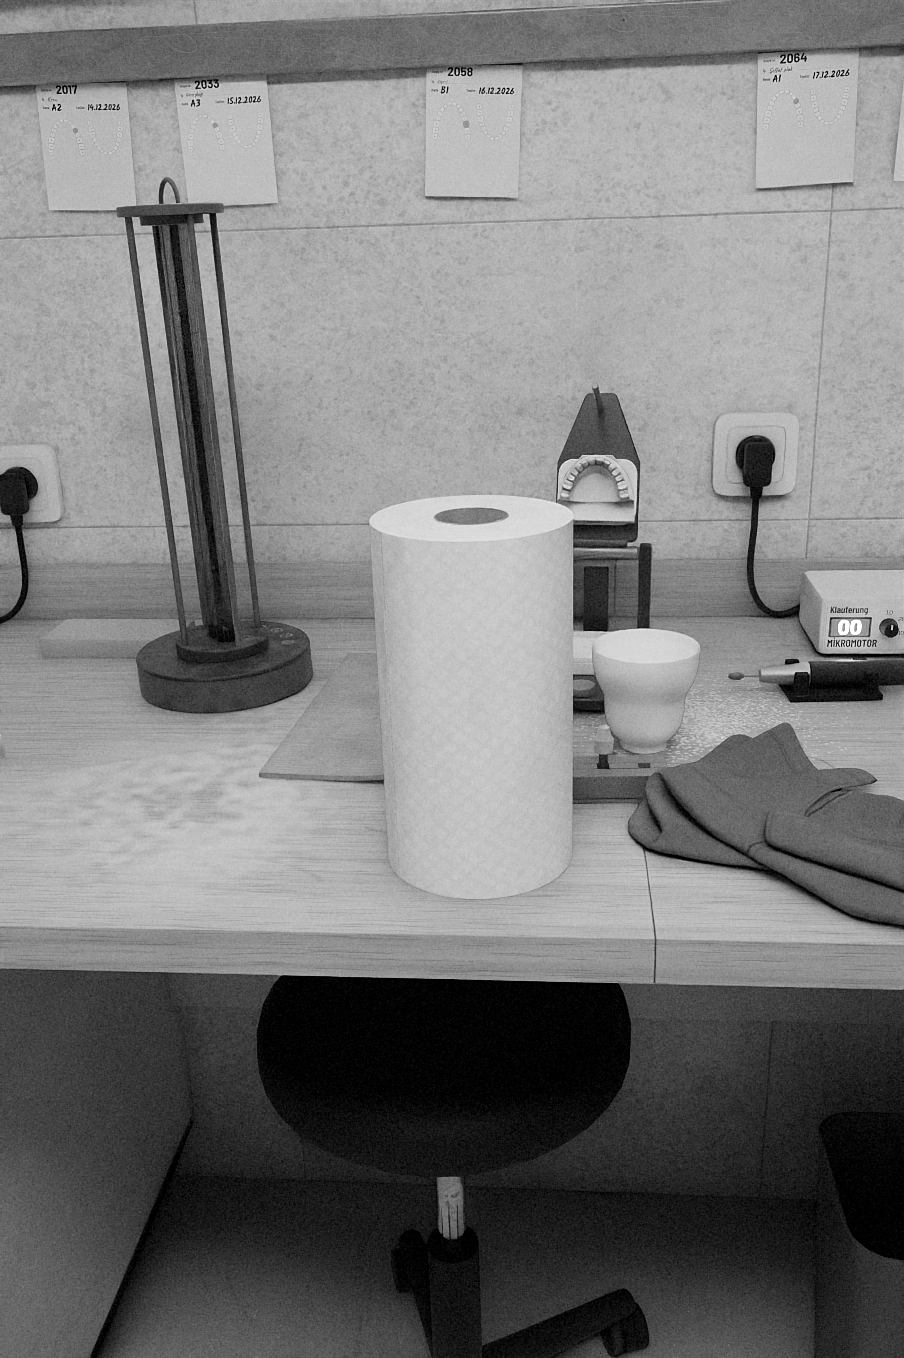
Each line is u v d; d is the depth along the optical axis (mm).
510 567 677
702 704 1038
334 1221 1539
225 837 836
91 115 1161
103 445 1278
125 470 1286
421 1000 1049
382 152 1154
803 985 703
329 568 1284
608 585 1154
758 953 698
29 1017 1091
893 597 1111
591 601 1160
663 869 776
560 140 1137
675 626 1242
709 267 1165
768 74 1099
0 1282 1035
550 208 1159
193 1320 1405
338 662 1170
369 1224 1533
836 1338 1191
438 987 1066
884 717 1000
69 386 1259
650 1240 1495
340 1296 1430
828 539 1248
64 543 1321
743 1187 1550
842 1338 1170
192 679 1043
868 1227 1312
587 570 1150
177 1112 1509
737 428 1206
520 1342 1244
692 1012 1424
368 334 1215
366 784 909
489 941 711
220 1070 1555
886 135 1112
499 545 671
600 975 713
